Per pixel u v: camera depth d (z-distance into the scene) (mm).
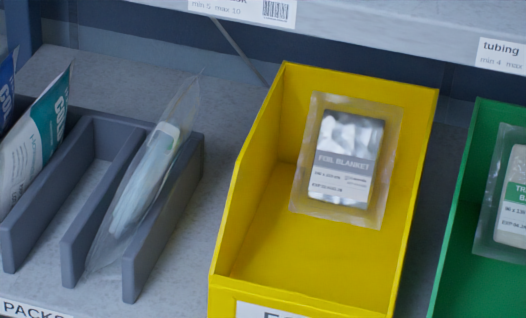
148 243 893
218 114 1134
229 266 913
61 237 958
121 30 1241
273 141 1016
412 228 994
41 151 938
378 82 978
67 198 1004
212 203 1009
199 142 1000
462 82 1148
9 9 1190
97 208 918
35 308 891
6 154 885
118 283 912
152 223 898
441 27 637
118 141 1034
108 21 1239
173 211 954
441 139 1117
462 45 640
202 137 1007
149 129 1015
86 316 880
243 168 886
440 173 1067
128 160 977
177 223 982
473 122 926
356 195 974
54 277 914
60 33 1269
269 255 946
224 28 1198
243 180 897
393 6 649
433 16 641
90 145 1034
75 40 1271
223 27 1198
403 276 938
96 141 1042
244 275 923
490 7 655
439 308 902
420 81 1163
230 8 672
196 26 1207
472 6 655
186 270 930
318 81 996
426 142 897
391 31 649
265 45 1195
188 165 973
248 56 1210
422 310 904
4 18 1281
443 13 645
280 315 845
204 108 1142
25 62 1226
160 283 915
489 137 978
